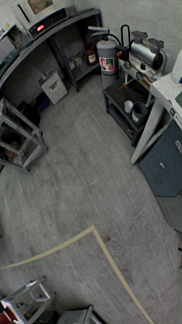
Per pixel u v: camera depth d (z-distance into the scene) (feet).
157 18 0.627
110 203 3.025
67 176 3.581
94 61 3.451
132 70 1.801
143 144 1.689
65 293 2.672
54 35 1.811
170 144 1.068
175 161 1.096
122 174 3.087
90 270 2.718
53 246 3.227
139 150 1.987
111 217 2.934
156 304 1.552
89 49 2.988
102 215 3.019
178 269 1.741
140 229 2.607
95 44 3.282
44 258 3.218
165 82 0.665
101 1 1.076
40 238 3.428
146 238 2.485
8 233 4.009
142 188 2.833
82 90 4.209
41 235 3.440
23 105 3.456
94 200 3.176
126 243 2.636
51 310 2.514
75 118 3.968
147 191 2.770
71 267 2.896
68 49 3.624
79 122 3.874
